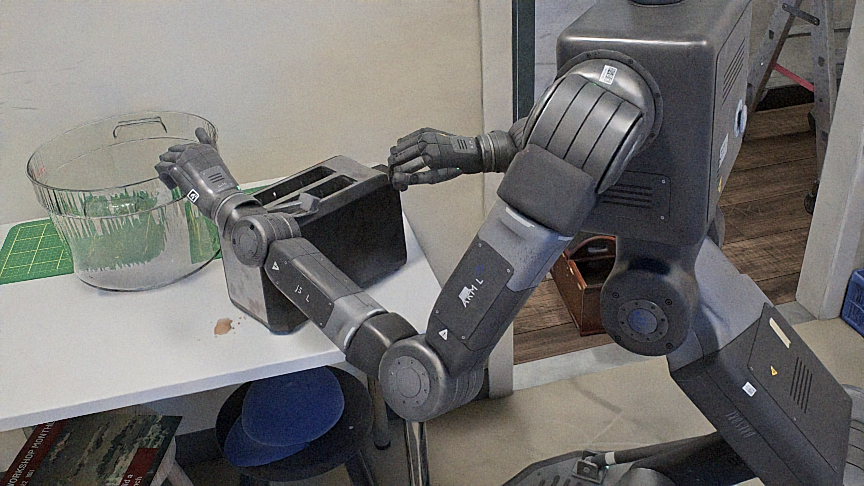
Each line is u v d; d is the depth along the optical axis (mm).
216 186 1116
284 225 1078
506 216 831
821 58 2761
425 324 1239
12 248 1492
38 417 1118
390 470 1970
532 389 2189
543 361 2286
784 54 3572
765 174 3161
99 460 1421
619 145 771
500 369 2118
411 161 1191
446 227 1875
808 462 1035
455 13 1629
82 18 1448
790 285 2528
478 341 879
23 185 1568
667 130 861
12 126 1507
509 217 828
